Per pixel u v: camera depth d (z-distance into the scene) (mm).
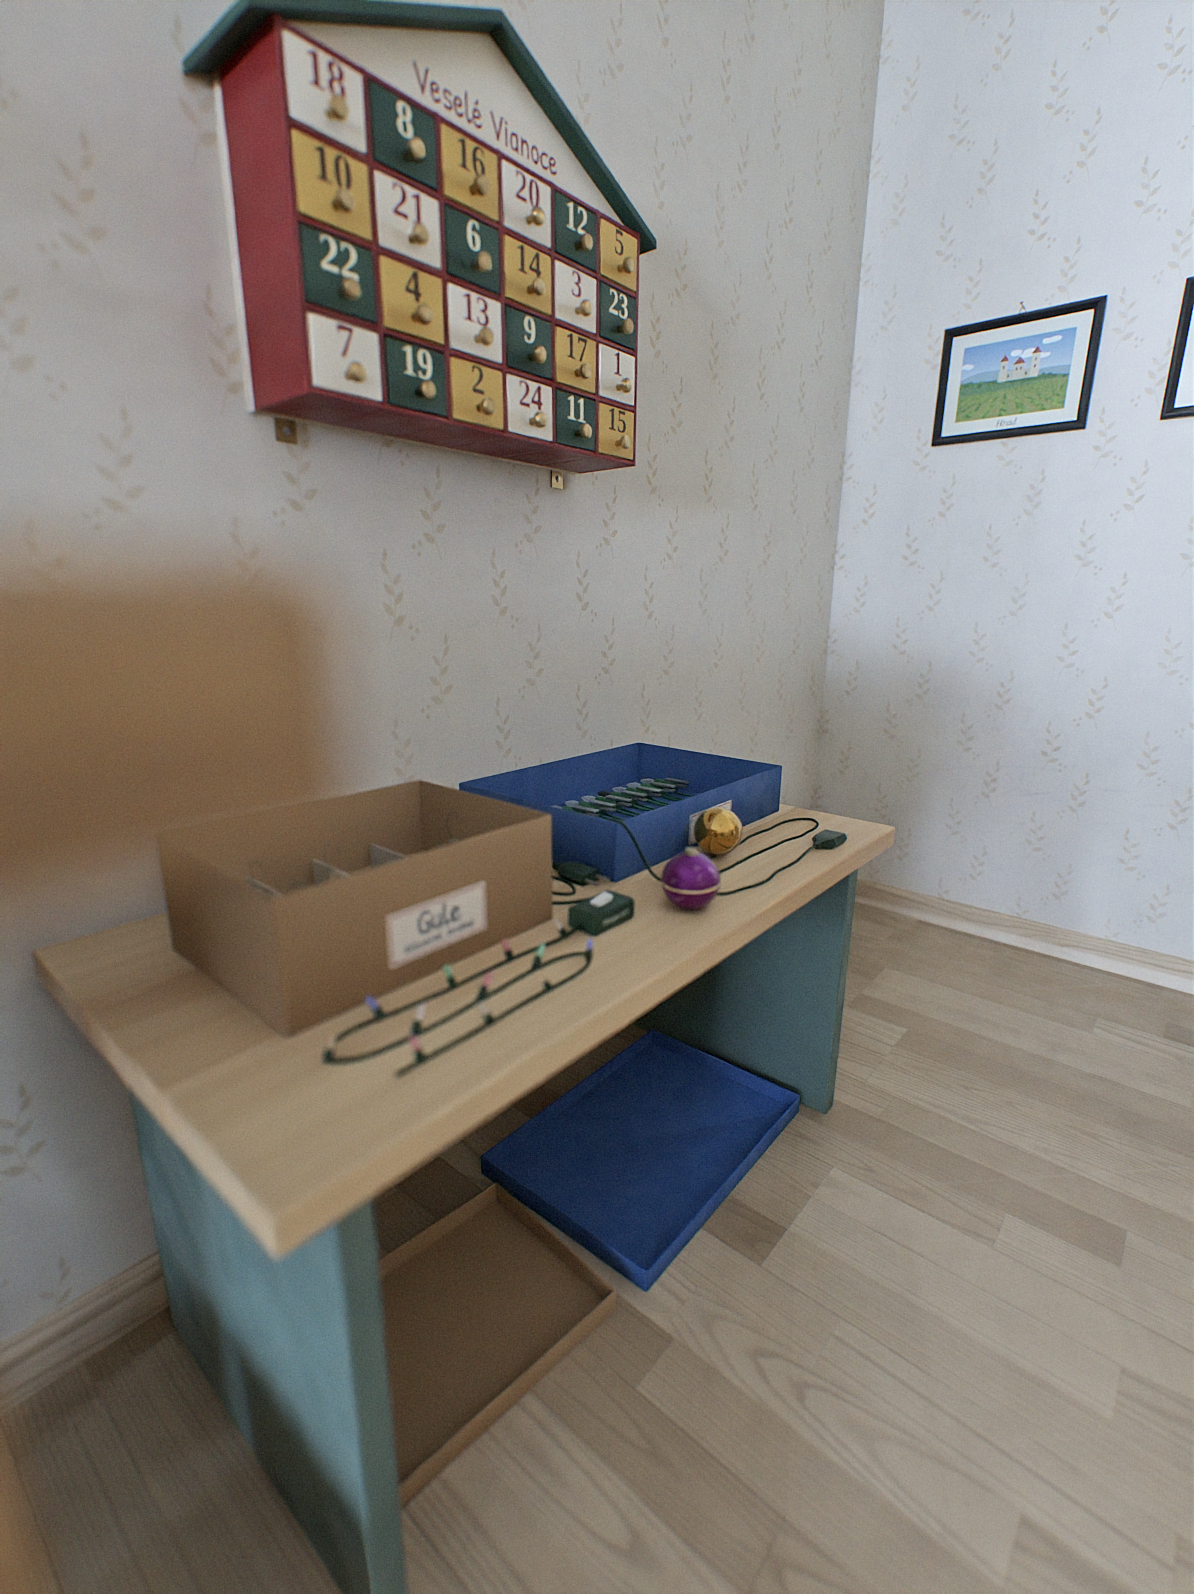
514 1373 739
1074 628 1494
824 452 1641
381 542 856
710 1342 775
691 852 732
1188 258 1282
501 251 776
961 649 1639
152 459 668
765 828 1020
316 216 628
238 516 732
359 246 665
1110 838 1525
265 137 617
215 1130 435
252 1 559
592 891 796
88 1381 731
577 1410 709
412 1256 868
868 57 1485
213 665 68
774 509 1520
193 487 697
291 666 74
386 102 656
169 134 635
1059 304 1409
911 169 1523
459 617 960
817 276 1486
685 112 1113
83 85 587
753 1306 814
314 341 646
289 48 590
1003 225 1441
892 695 1756
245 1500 636
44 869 61
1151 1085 1194
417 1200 953
